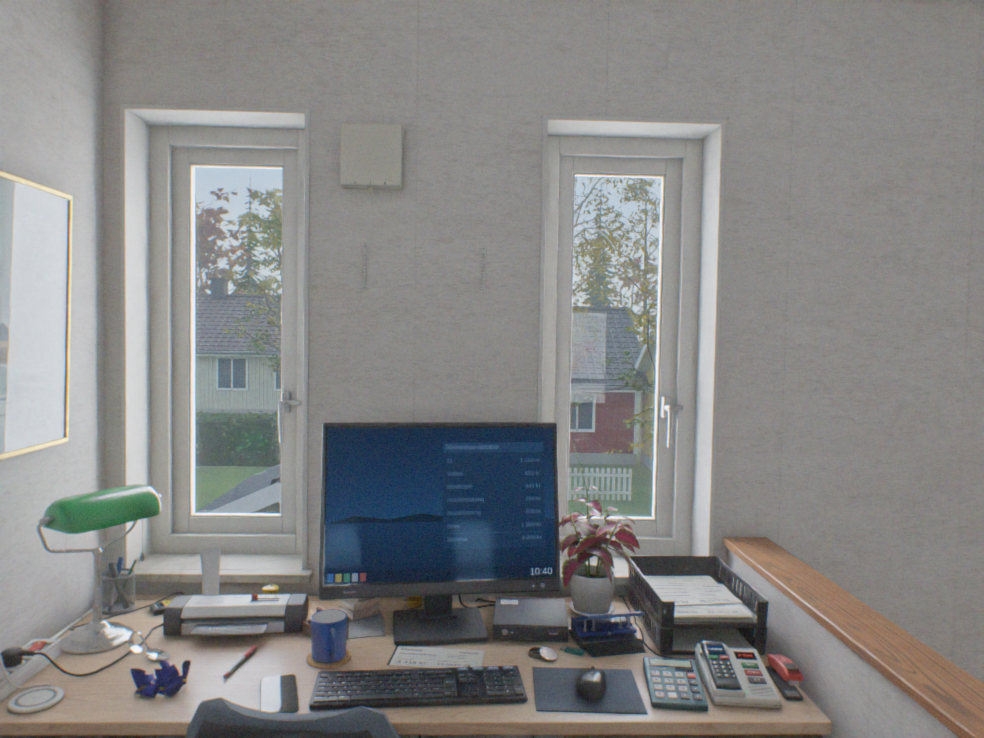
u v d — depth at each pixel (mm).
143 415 2096
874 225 2036
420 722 1362
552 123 2024
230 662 1593
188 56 1958
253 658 1614
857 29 2011
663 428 2223
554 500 1782
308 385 2005
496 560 1739
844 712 1418
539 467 1788
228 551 2167
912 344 2053
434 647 1686
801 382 2048
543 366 2174
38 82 1660
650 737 1384
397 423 1755
